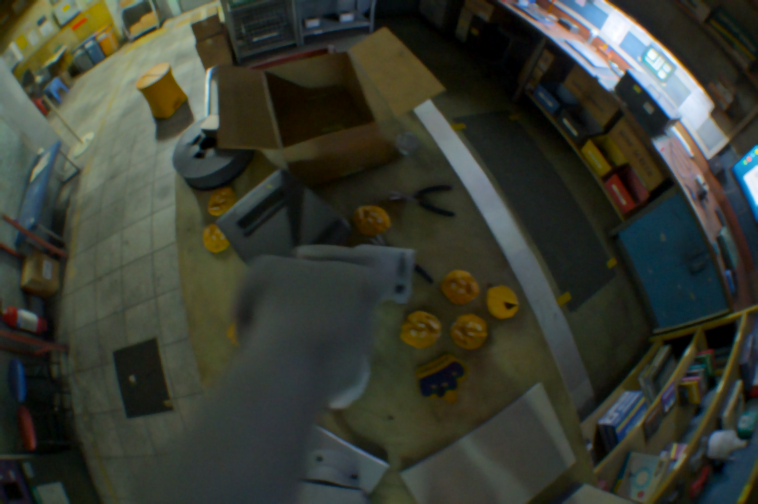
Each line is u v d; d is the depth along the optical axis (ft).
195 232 1.641
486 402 1.367
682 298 3.659
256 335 0.323
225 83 1.446
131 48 8.386
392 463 1.209
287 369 0.272
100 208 4.825
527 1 5.537
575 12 5.059
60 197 4.841
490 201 5.526
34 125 3.540
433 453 1.241
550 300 4.767
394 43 1.689
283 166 1.884
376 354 1.449
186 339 4.012
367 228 1.698
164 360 3.799
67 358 3.305
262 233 1.284
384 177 1.897
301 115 2.081
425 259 1.683
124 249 4.505
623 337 4.507
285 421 0.212
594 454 2.950
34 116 3.461
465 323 1.510
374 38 1.779
